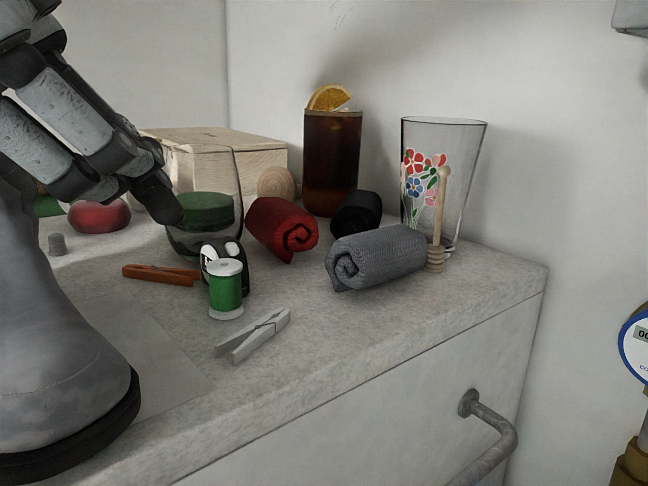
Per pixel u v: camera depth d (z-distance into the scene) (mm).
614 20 291
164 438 246
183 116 935
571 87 458
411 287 437
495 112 524
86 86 320
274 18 809
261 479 301
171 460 249
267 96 871
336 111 604
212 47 933
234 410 269
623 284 455
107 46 815
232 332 348
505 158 524
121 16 816
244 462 286
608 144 442
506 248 544
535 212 509
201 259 412
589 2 434
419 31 582
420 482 453
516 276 474
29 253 285
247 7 867
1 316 255
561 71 463
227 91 980
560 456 542
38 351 234
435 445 451
